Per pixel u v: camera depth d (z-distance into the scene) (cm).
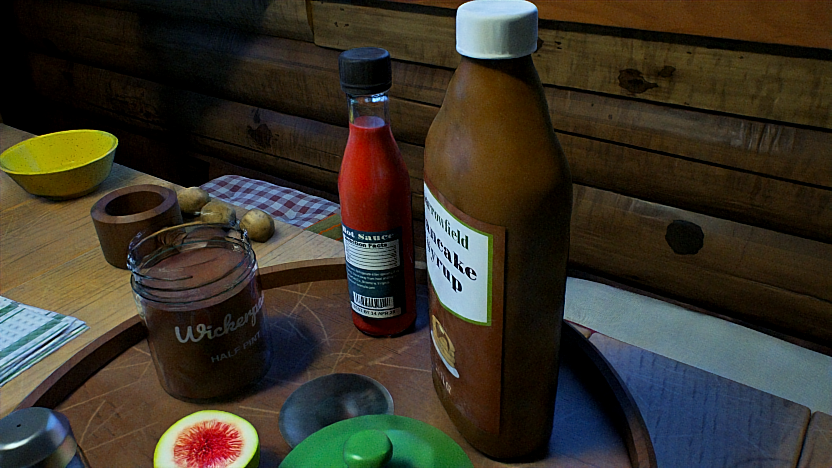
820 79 79.6
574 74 96.5
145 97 159.2
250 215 65.0
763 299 94.2
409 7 107.4
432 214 34.7
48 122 191.5
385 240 42.9
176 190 76.3
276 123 137.8
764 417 44.5
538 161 29.4
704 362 85.2
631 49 90.4
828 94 79.8
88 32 160.7
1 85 193.4
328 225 120.9
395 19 109.9
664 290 103.7
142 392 43.4
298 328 48.3
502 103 29.4
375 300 45.2
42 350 52.5
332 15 117.0
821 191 83.9
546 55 97.7
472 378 35.4
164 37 145.4
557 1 90.3
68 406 42.5
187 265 42.7
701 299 100.5
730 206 91.9
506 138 29.3
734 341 86.7
